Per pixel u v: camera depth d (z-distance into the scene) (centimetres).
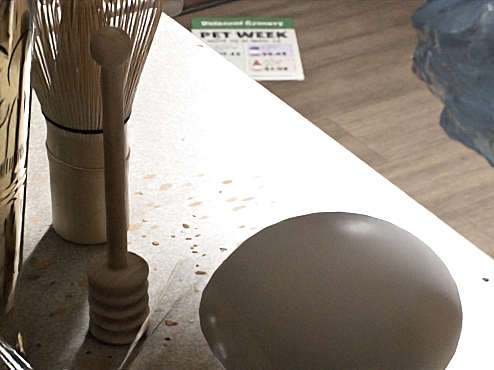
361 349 35.3
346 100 243.1
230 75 57.7
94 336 41.8
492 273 45.6
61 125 43.6
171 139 52.8
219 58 59.0
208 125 53.9
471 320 43.3
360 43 263.8
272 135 53.3
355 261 35.7
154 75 57.5
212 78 57.4
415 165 224.0
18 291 39.1
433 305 36.1
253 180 50.3
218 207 48.7
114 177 38.8
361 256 35.9
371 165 223.6
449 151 228.4
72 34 42.4
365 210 48.8
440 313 36.3
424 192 216.8
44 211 48.1
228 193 49.5
